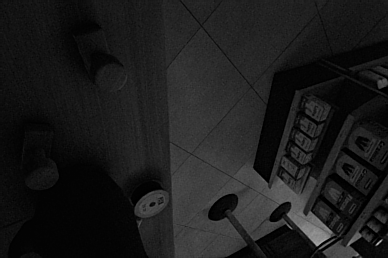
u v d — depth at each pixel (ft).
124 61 1.152
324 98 6.020
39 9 0.907
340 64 6.348
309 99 5.408
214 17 4.543
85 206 1.110
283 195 10.200
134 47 1.138
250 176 8.186
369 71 6.046
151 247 2.119
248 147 7.246
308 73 6.085
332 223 6.143
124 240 1.065
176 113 5.353
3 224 1.331
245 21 4.888
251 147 7.315
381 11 6.634
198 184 7.113
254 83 5.945
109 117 1.273
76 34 0.939
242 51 5.255
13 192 1.257
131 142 1.423
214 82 5.365
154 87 1.297
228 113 6.087
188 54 4.713
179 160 6.202
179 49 4.573
